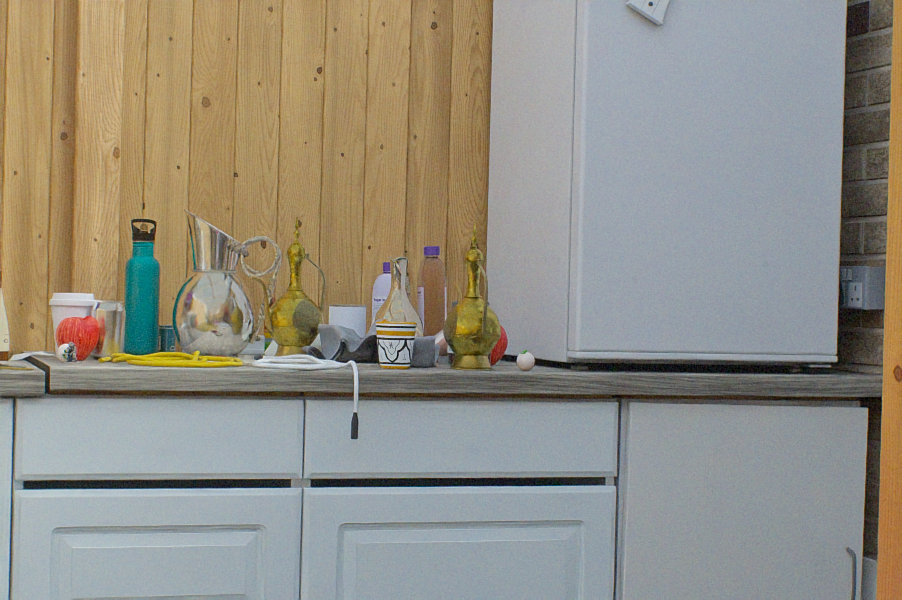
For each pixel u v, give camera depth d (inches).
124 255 154.53
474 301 138.98
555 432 139.00
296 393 134.39
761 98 144.93
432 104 162.34
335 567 134.07
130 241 154.66
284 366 132.09
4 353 135.80
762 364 148.09
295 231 144.20
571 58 143.04
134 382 128.61
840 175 147.15
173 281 155.79
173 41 155.46
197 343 145.42
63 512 128.20
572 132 142.90
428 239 162.43
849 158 155.40
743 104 144.48
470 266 139.26
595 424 139.96
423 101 162.09
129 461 129.50
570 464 139.40
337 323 153.25
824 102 146.59
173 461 130.43
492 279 160.23
